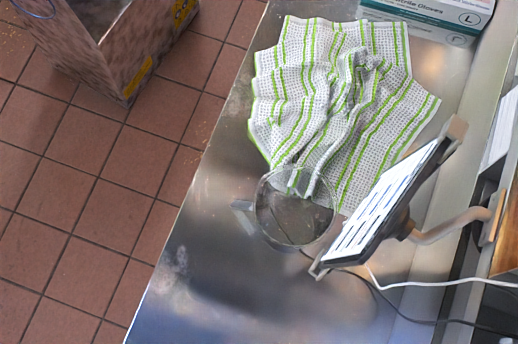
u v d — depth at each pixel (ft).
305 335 2.900
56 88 6.540
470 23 3.325
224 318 2.922
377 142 3.136
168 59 6.651
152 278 2.977
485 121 2.592
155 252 6.015
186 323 2.914
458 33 3.391
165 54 6.605
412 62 3.336
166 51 6.586
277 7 3.436
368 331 2.907
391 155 3.121
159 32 6.149
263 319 2.921
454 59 3.343
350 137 3.084
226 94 6.530
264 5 6.859
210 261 3.004
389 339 2.896
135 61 5.982
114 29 5.237
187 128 6.410
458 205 2.532
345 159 3.155
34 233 6.065
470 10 3.223
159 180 6.237
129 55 5.785
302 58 3.203
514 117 2.265
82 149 6.334
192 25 6.779
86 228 6.083
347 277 2.983
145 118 6.441
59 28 5.283
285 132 3.086
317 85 3.193
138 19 5.560
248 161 3.160
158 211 6.140
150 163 6.291
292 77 3.234
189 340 2.891
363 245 1.730
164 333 2.900
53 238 6.051
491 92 2.670
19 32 6.743
